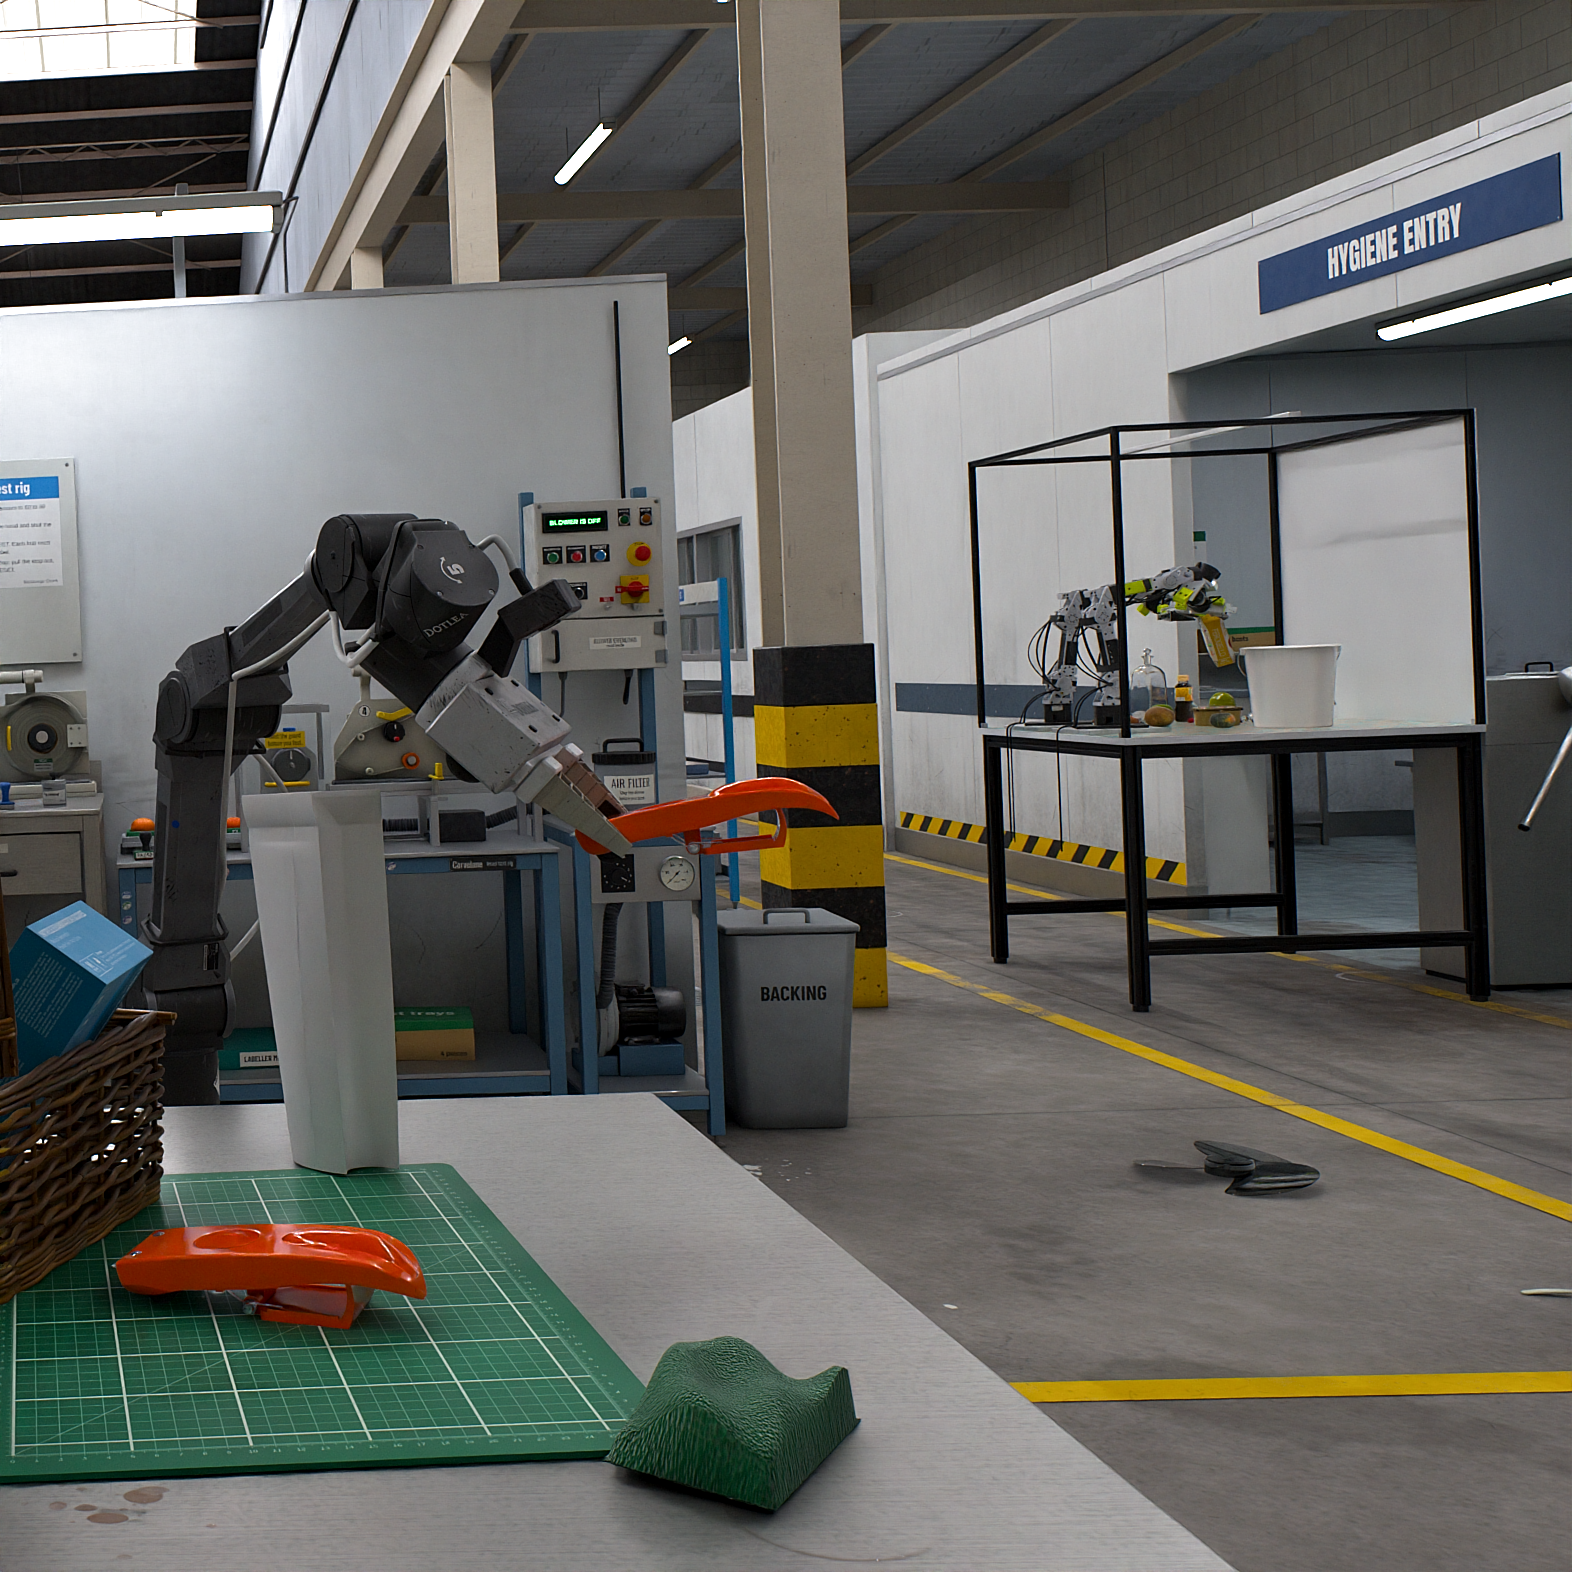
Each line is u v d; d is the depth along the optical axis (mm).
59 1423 824
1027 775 9109
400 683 1222
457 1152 1260
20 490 5170
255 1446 791
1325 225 6695
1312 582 6705
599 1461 771
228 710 1464
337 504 5139
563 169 14399
